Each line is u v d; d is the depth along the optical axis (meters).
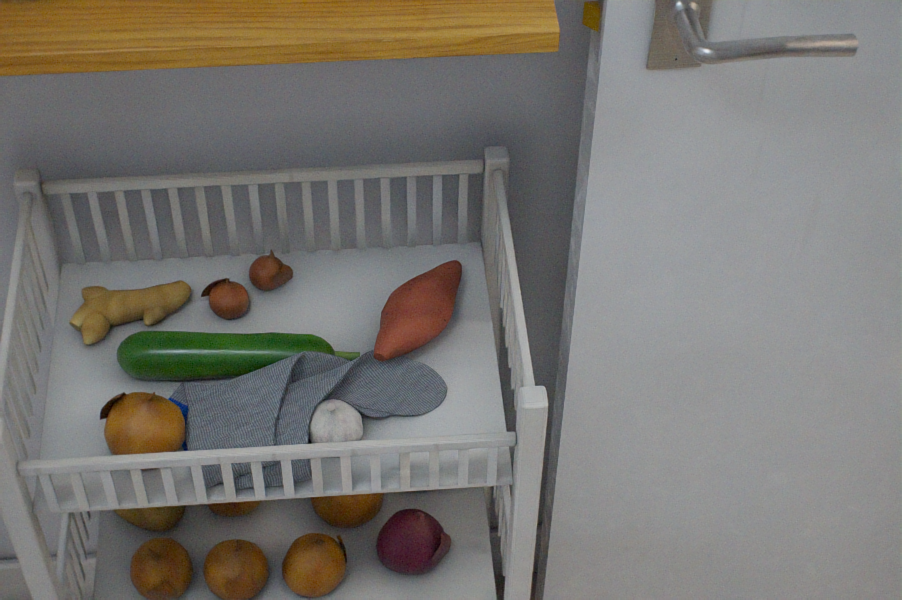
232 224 1.422
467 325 1.398
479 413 1.331
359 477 1.284
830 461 1.605
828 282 1.388
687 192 1.280
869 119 1.242
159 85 1.340
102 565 1.537
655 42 1.150
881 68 1.202
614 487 1.593
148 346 1.326
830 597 1.820
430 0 1.036
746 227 1.320
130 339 1.335
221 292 1.384
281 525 1.571
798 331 1.436
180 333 1.337
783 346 1.450
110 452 1.298
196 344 1.329
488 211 1.425
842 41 1.101
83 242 1.475
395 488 1.278
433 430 1.318
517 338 1.258
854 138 1.256
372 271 1.442
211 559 1.491
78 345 1.376
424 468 1.291
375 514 1.559
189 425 1.305
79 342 1.379
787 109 1.223
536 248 1.535
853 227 1.337
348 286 1.429
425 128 1.403
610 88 1.184
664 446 1.549
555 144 1.432
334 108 1.376
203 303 1.412
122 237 1.474
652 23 1.140
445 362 1.369
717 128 1.229
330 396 1.331
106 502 1.264
